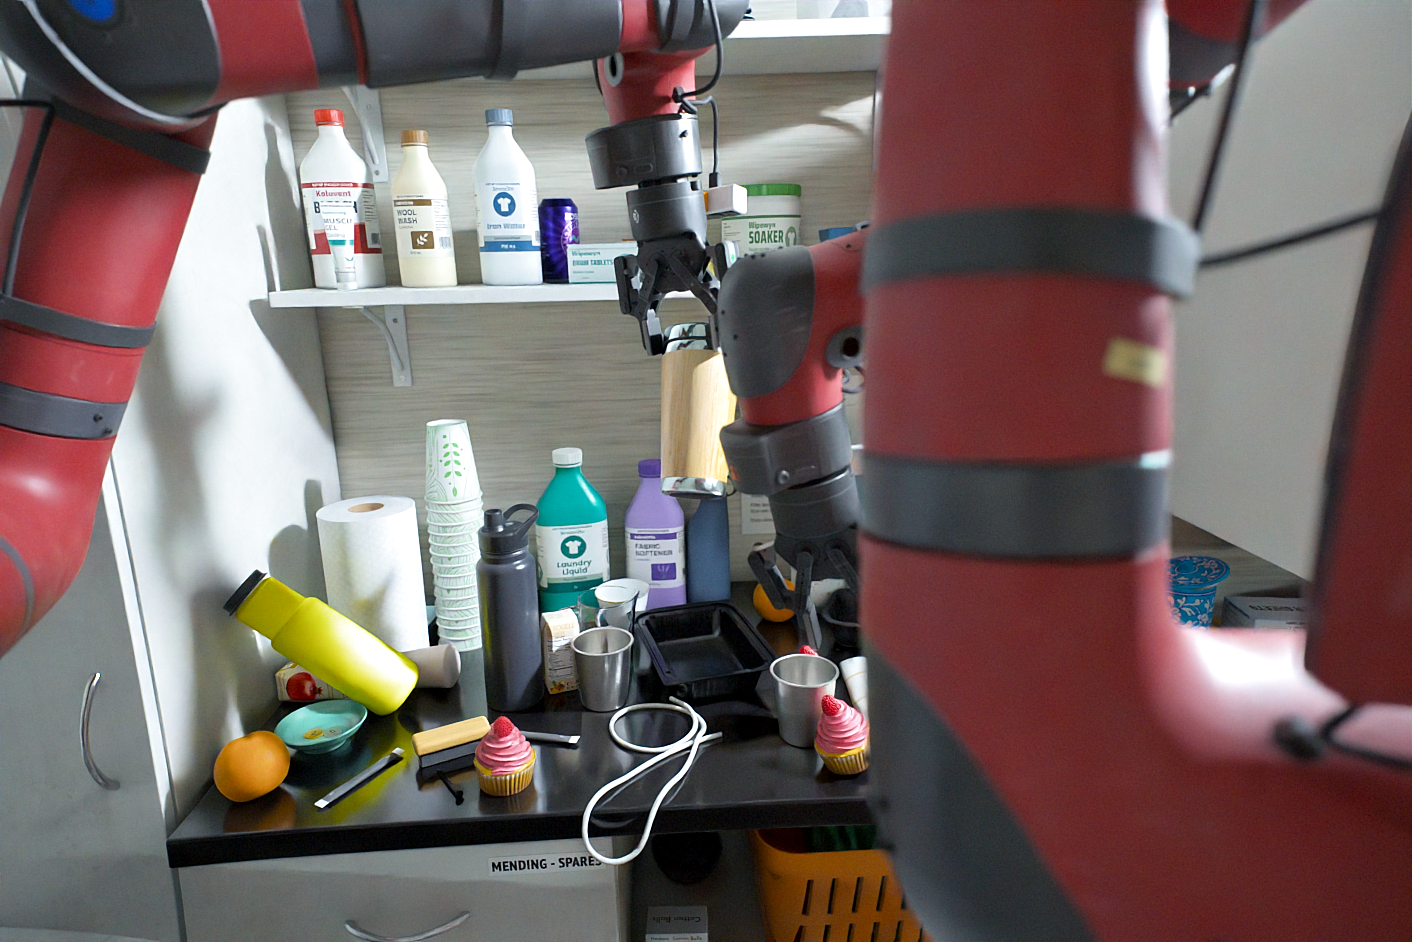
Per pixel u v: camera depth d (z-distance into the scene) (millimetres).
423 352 1370
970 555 291
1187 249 292
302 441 1273
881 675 319
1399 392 233
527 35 597
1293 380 1002
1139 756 279
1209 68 441
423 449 1408
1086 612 279
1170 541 1499
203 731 985
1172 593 1315
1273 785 279
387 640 1164
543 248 1261
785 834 1356
